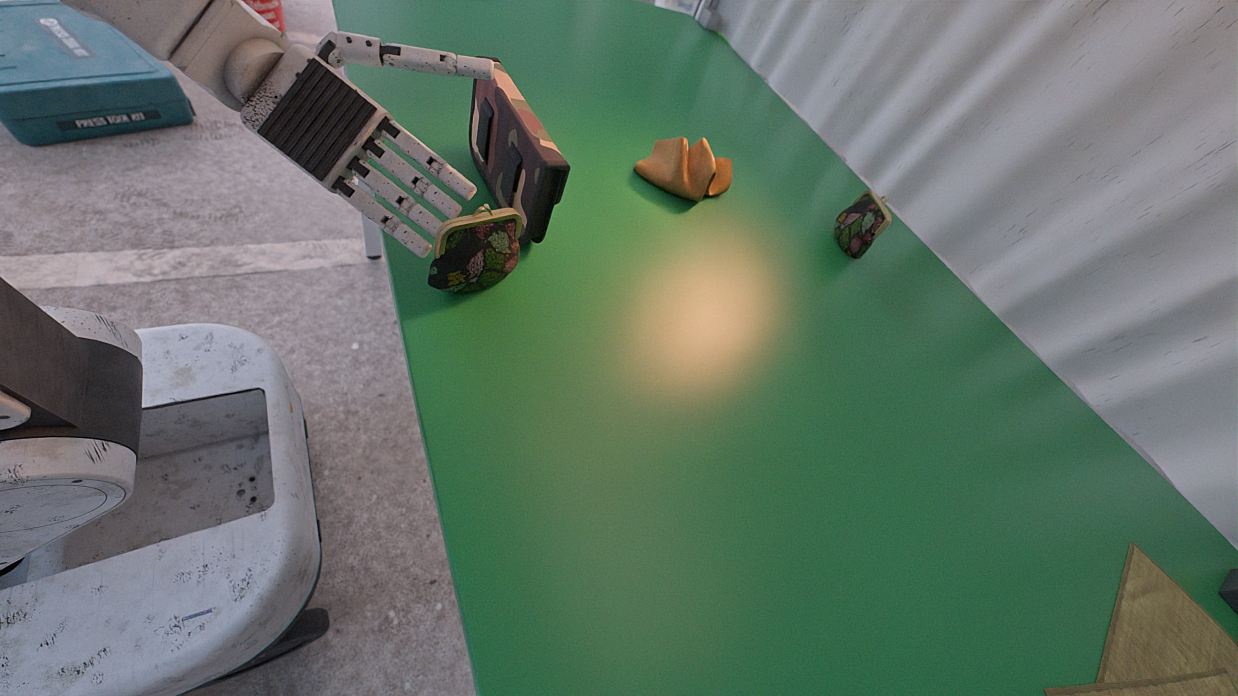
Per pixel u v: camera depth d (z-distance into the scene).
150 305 1.091
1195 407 0.584
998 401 0.586
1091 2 0.608
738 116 0.870
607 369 0.411
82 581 0.526
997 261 0.734
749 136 0.829
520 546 0.301
